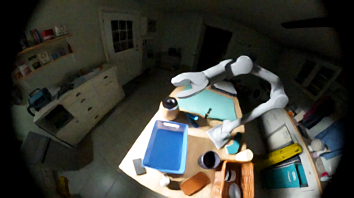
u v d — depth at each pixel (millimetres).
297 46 717
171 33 2793
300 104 766
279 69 1403
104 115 1324
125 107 1618
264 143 1239
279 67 1403
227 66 272
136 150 386
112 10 858
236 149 431
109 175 610
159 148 422
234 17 1475
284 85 1351
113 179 592
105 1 622
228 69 276
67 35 359
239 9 968
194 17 2143
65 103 497
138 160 341
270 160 644
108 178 573
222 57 5251
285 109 922
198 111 691
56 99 391
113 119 1328
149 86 2315
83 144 749
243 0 636
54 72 403
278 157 544
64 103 482
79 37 607
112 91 1358
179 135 508
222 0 888
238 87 2738
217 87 951
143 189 620
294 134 568
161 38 3006
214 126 596
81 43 691
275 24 718
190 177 317
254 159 947
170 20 2447
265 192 452
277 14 458
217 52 5434
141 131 1301
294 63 864
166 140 469
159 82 2533
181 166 342
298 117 659
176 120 602
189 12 2068
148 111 1661
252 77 2589
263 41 1668
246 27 1694
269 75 193
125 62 1941
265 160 716
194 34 2557
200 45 2429
